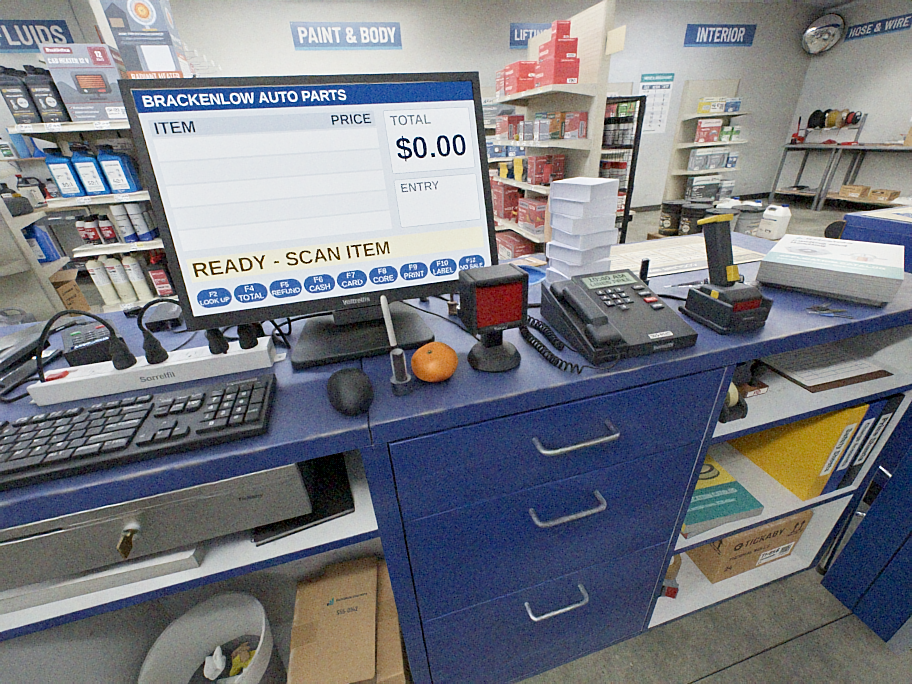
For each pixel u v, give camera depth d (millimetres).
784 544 1176
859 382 868
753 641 1138
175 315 825
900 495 1023
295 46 4401
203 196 566
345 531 605
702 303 704
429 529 639
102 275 2210
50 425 511
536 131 3134
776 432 1042
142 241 2187
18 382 633
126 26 1807
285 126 576
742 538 1078
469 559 706
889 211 1409
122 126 1932
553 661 999
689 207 4261
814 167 6378
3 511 431
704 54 5683
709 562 1157
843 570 1191
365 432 516
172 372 618
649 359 620
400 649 891
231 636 992
